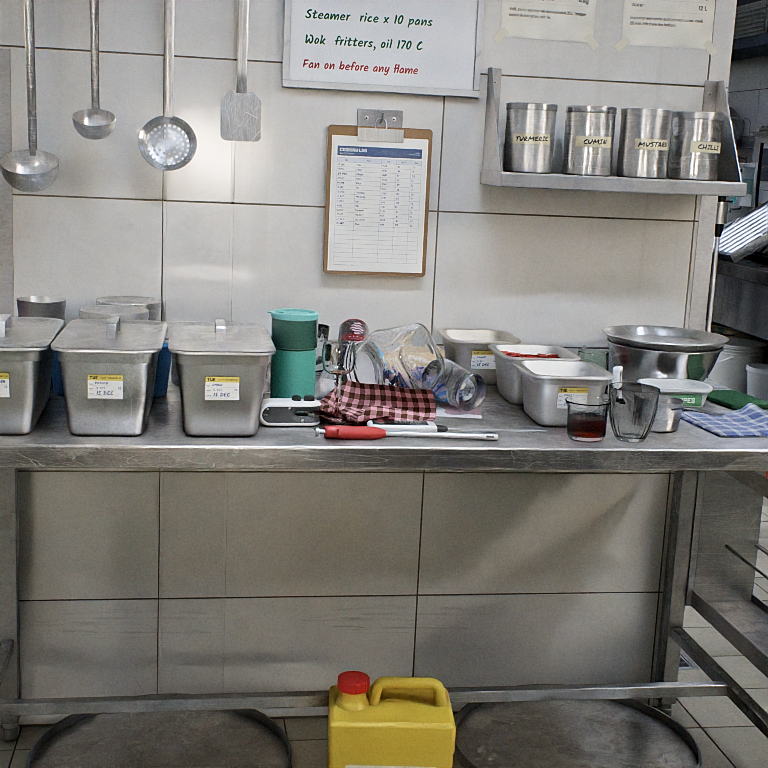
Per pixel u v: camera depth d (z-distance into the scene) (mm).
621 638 2903
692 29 2639
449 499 2766
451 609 2820
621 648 2908
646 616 2902
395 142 2562
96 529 2652
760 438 2157
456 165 2618
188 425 1959
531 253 2682
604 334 2746
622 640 2905
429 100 2582
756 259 6372
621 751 2506
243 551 2714
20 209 2496
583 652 2895
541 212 2668
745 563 2832
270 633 2762
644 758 2481
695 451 2053
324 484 2713
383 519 2751
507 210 2655
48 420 2040
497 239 2664
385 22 2524
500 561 2816
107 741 2447
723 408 2410
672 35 2634
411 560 2781
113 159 2505
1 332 1972
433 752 2182
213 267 2580
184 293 2581
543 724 2608
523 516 2802
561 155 2650
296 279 2613
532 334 2719
